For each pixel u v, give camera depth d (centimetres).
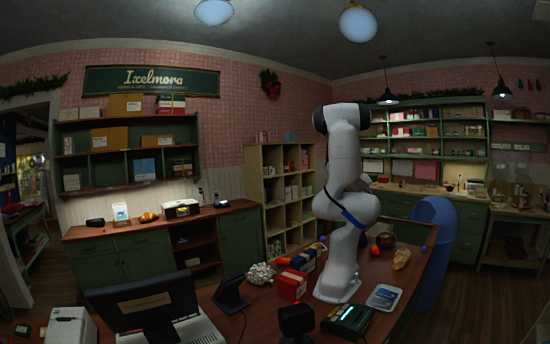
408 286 61.4
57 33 73.4
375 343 39.3
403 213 222.8
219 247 193.3
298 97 298.8
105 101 138.4
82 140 126.2
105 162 143.5
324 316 55.4
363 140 320.1
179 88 185.0
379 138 275.8
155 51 163.5
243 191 245.8
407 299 54.4
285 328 38.2
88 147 131.0
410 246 92.4
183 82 186.9
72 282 137.9
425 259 76.5
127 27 119.4
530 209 95.9
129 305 30.2
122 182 152.6
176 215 166.5
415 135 238.2
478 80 161.4
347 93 332.2
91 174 121.6
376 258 87.9
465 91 169.4
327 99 346.4
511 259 106.9
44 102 93.5
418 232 118.8
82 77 117.5
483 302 93.4
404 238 127.3
